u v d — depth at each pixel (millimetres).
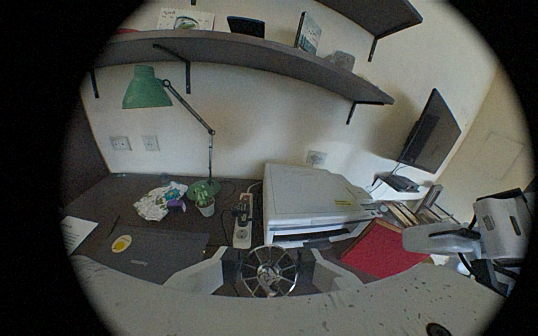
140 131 362
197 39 166
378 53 403
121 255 167
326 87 451
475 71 465
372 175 905
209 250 295
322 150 670
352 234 422
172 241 257
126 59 171
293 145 614
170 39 145
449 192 1191
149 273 175
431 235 109
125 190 337
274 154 618
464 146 996
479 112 762
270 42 208
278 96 462
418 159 613
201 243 283
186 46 189
